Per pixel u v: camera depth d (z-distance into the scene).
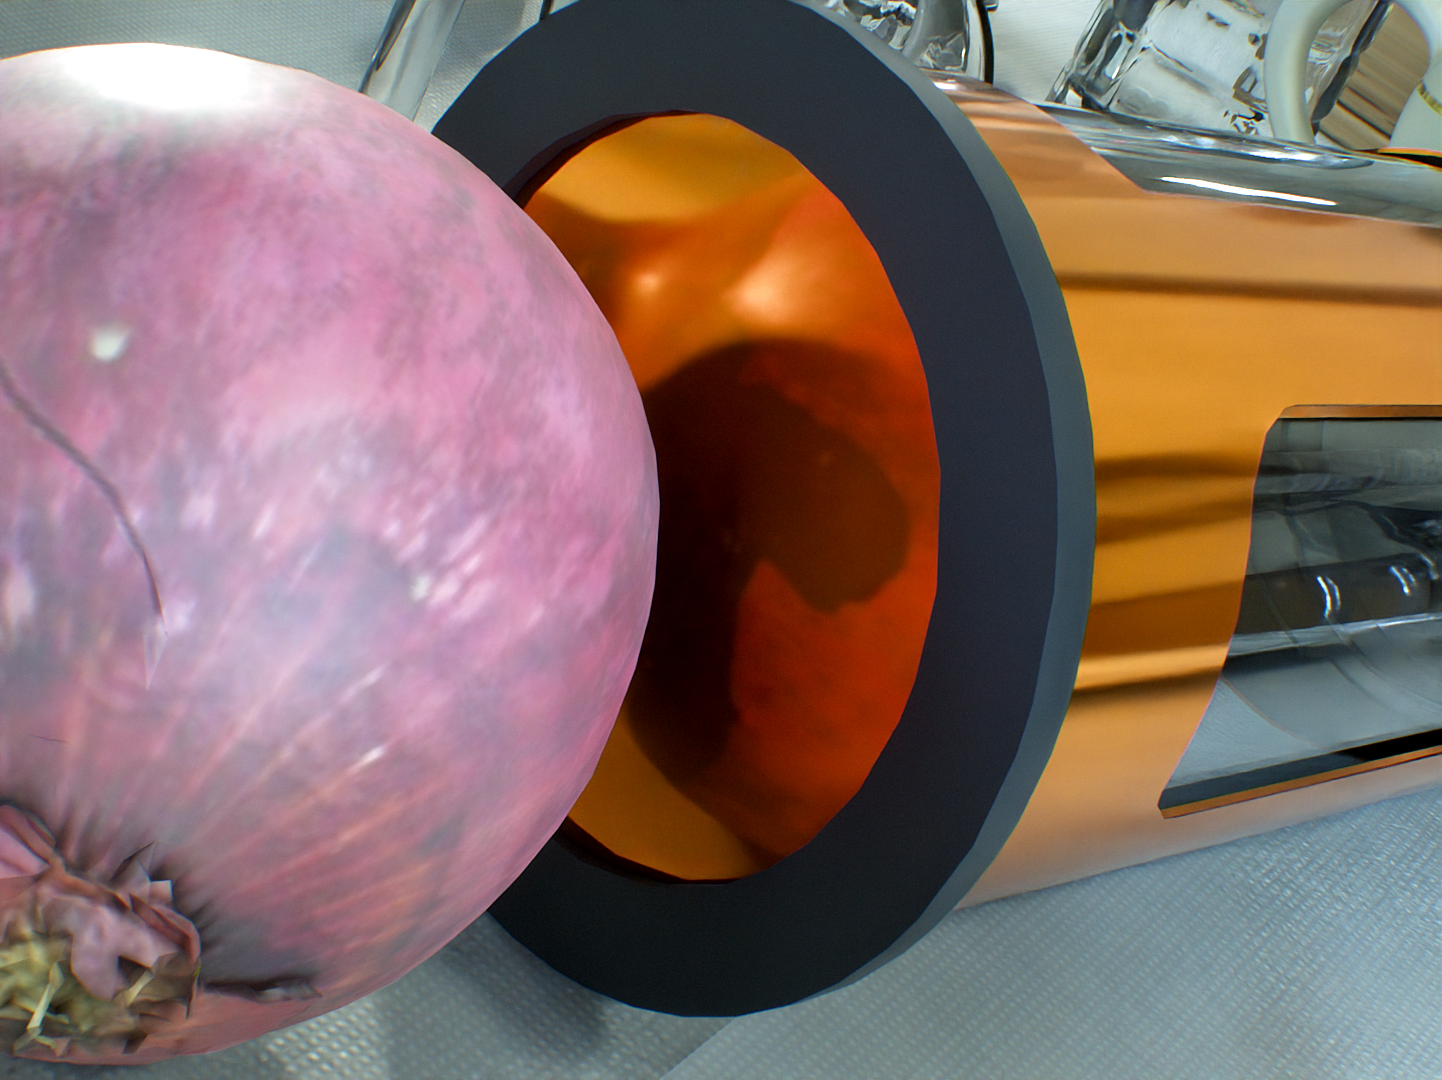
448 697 0.146
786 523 0.186
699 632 0.193
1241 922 0.264
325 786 0.142
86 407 0.135
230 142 0.146
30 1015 0.138
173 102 0.148
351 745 0.142
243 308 0.139
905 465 0.177
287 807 0.141
